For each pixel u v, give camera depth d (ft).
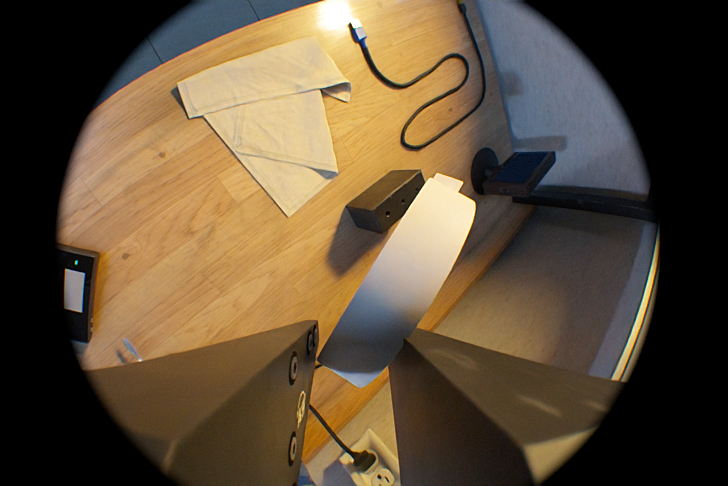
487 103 1.793
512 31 1.532
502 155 2.033
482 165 1.855
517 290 1.729
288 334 0.234
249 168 1.046
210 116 0.921
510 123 2.023
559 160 1.907
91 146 0.729
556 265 1.726
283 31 0.982
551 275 1.687
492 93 1.803
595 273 1.529
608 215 1.811
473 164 1.822
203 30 2.924
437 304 1.797
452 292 1.820
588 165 1.751
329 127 1.198
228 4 2.969
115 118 0.753
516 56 1.639
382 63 1.266
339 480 1.273
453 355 0.166
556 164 1.947
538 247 1.925
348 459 1.245
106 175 0.782
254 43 0.938
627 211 1.530
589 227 1.824
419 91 1.434
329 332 1.471
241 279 1.136
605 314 1.310
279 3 3.319
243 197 1.065
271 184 1.110
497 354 0.165
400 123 1.413
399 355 0.249
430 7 1.339
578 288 1.517
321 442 1.374
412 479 0.170
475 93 1.699
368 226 1.287
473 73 1.648
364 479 1.136
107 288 0.854
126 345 0.878
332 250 1.359
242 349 0.170
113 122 0.753
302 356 0.240
